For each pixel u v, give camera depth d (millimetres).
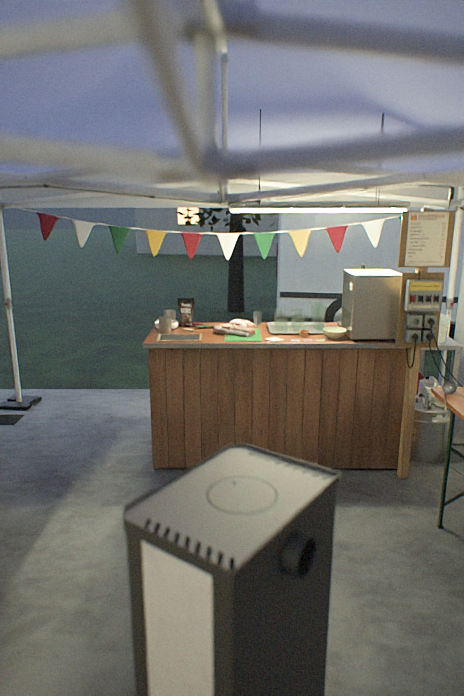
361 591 2515
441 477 3593
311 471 1696
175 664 1428
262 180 4438
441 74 2473
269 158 786
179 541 1336
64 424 4502
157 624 1439
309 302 7261
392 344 3395
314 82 3157
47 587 2545
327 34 760
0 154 806
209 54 754
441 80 2548
